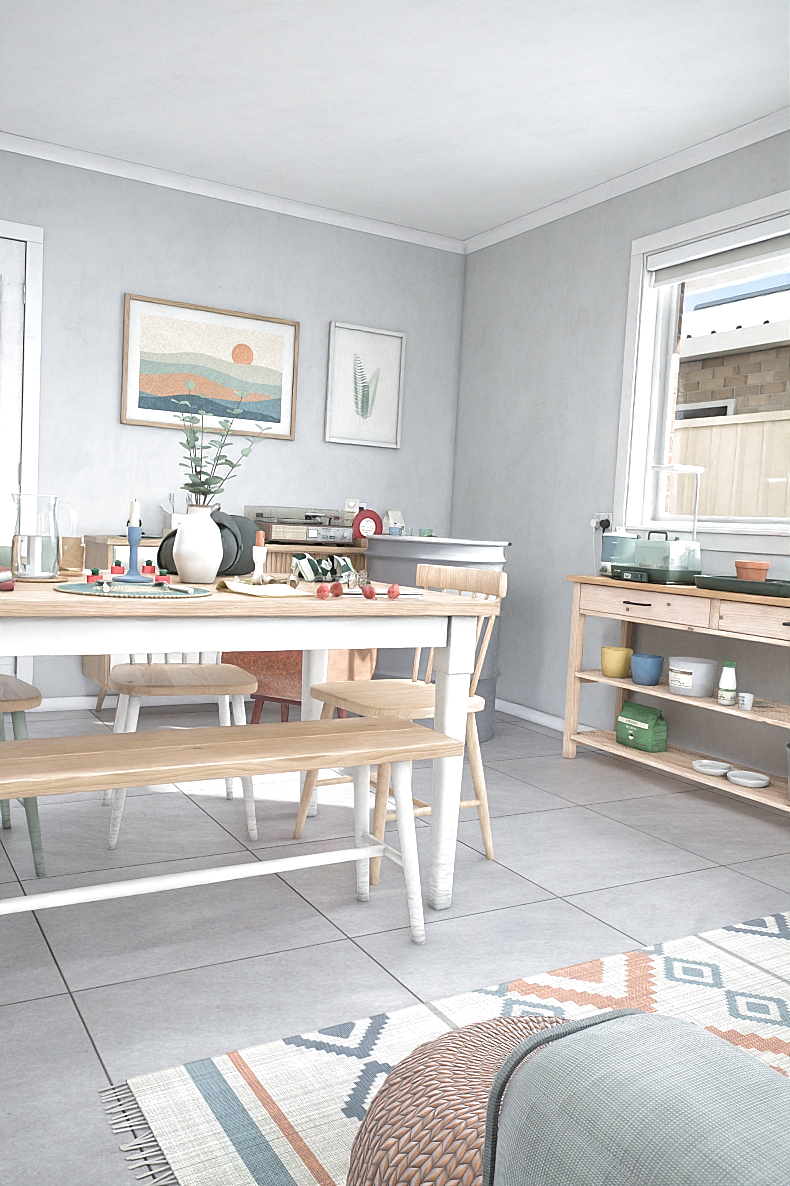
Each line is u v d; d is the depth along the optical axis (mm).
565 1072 549
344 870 2495
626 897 2411
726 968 2028
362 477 4934
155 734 1992
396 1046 1658
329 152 3939
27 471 4107
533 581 4595
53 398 4144
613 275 4133
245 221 4498
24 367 4063
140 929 2079
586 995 1877
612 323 4136
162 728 4025
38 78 3398
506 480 4789
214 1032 1681
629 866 2639
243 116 3629
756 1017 1825
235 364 4526
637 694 3988
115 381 4268
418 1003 1821
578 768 3714
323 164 4075
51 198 4065
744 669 3516
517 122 3554
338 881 2417
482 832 2637
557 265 4459
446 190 4311
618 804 3244
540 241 4570
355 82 3300
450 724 2225
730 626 3167
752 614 3091
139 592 1881
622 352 4082
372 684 2752
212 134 3816
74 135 3901
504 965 1999
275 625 1983
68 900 1805
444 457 5173
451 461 5198
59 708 4267
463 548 3924
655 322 4025
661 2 2709
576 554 4327
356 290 4819
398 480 5043
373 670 3809
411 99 3409
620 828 2979
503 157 3895
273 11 2866
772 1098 514
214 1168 1324
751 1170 458
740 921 2297
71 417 4188
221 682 2654
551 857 2679
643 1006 1845
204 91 3432
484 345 4963
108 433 4274
